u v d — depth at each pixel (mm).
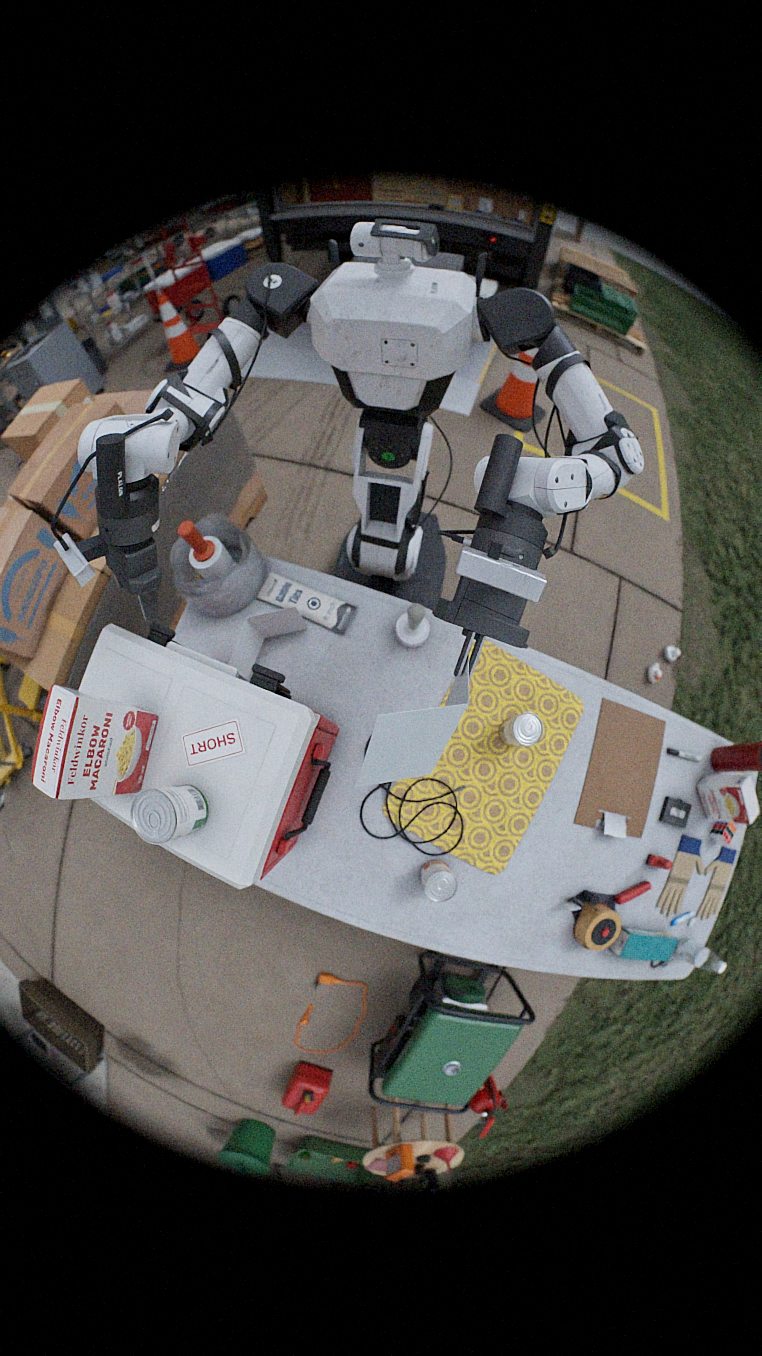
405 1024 1054
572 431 510
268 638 901
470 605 442
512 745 813
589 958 738
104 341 2397
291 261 2567
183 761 504
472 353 2005
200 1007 1340
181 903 1453
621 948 687
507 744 831
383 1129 1156
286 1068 1270
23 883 1431
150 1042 1265
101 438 278
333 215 1444
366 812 826
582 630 1665
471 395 1926
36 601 866
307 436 1895
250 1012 1345
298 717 515
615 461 462
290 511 1796
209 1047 1284
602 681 872
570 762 838
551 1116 1101
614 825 786
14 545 710
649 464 1880
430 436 766
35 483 751
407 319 400
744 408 2155
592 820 807
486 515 412
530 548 399
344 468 1842
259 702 519
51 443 784
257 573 934
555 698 863
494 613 437
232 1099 1195
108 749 404
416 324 404
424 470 816
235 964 1398
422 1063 926
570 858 795
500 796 824
